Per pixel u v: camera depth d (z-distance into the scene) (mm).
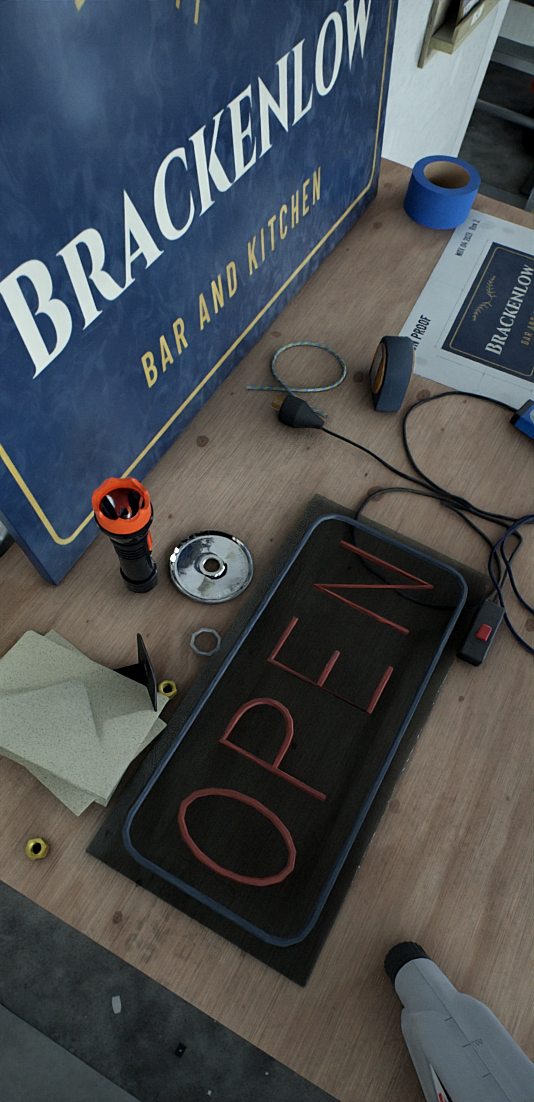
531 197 1733
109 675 565
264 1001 474
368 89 749
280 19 545
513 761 567
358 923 501
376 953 493
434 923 505
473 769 561
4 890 1180
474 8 1016
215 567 635
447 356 787
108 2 388
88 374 520
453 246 883
